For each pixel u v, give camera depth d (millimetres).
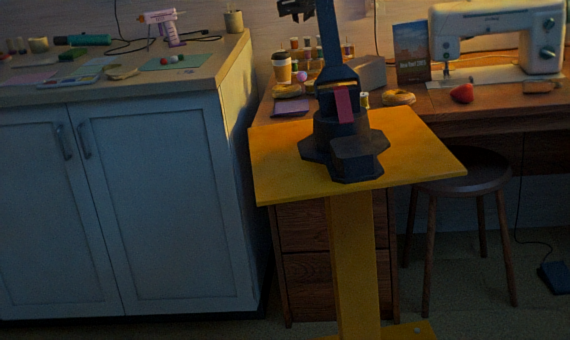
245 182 1959
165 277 1992
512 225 2455
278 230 1919
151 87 1680
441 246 2402
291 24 2203
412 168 1275
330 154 1368
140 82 1690
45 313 2097
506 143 2265
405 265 2291
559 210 2410
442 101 1735
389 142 1390
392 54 2216
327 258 1929
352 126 1341
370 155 1233
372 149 1253
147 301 2033
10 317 2119
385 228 1863
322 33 1369
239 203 1859
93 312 2075
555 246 2312
